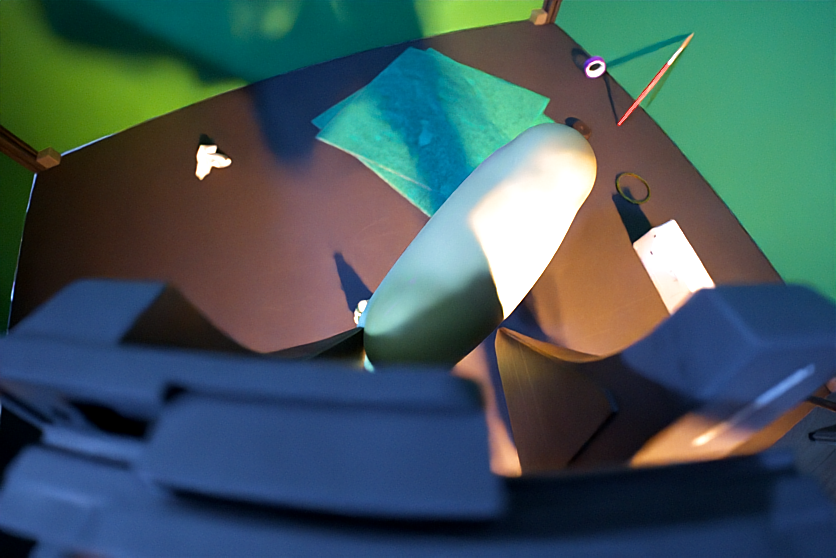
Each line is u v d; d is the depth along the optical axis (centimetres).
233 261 45.6
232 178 51.8
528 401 9.9
